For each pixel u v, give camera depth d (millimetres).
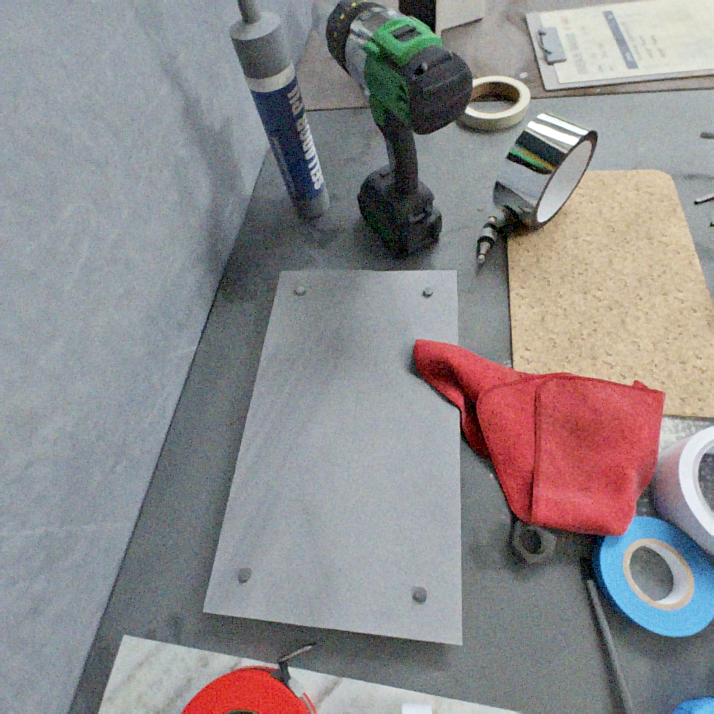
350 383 393
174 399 440
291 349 420
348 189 558
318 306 441
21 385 275
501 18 713
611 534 300
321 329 427
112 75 336
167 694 315
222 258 522
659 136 526
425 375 385
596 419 344
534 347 407
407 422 370
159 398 416
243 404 425
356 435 371
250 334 466
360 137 608
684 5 650
